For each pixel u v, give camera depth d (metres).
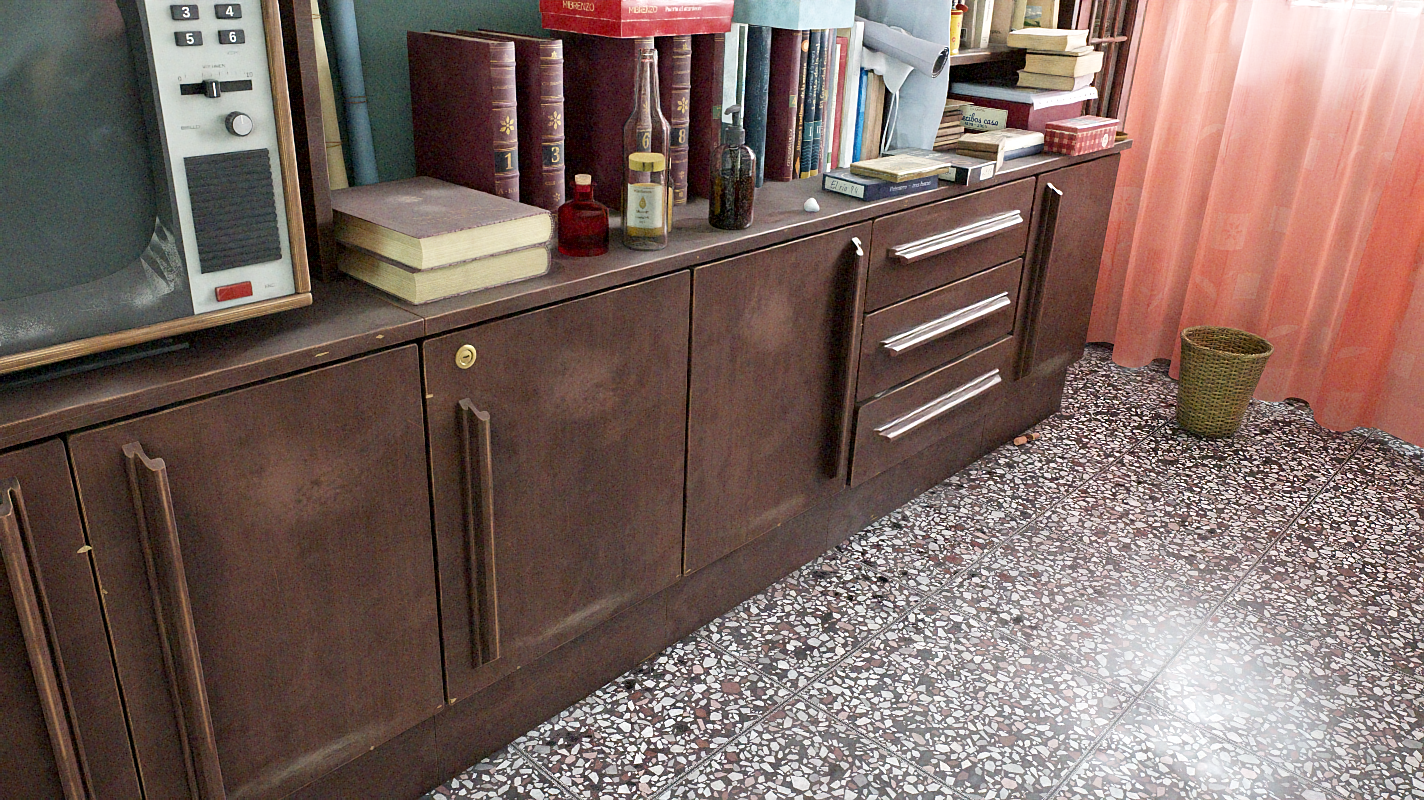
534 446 1.406
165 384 1.011
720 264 1.574
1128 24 2.864
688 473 1.667
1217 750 1.640
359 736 1.332
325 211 1.280
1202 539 2.230
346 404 1.177
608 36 1.552
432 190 1.421
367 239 1.292
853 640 1.865
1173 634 1.915
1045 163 2.230
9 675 0.996
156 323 1.032
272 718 1.228
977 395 2.265
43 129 0.916
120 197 0.984
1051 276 2.449
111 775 1.102
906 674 1.783
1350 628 1.952
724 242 1.549
